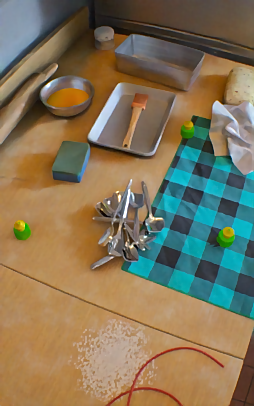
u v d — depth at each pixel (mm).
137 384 602
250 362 1460
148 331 657
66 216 799
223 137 932
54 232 776
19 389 593
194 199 821
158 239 764
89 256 744
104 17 1269
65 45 1148
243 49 1159
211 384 599
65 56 1149
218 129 928
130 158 892
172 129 950
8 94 963
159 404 581
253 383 1407
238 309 675
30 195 831
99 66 1112
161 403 582
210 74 1091
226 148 907
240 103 960
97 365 621
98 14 1268
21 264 733
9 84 951
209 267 727
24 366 617
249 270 720
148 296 696
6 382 599
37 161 889
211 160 888
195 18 1141
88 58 1139
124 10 1215
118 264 734
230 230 729
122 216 762
